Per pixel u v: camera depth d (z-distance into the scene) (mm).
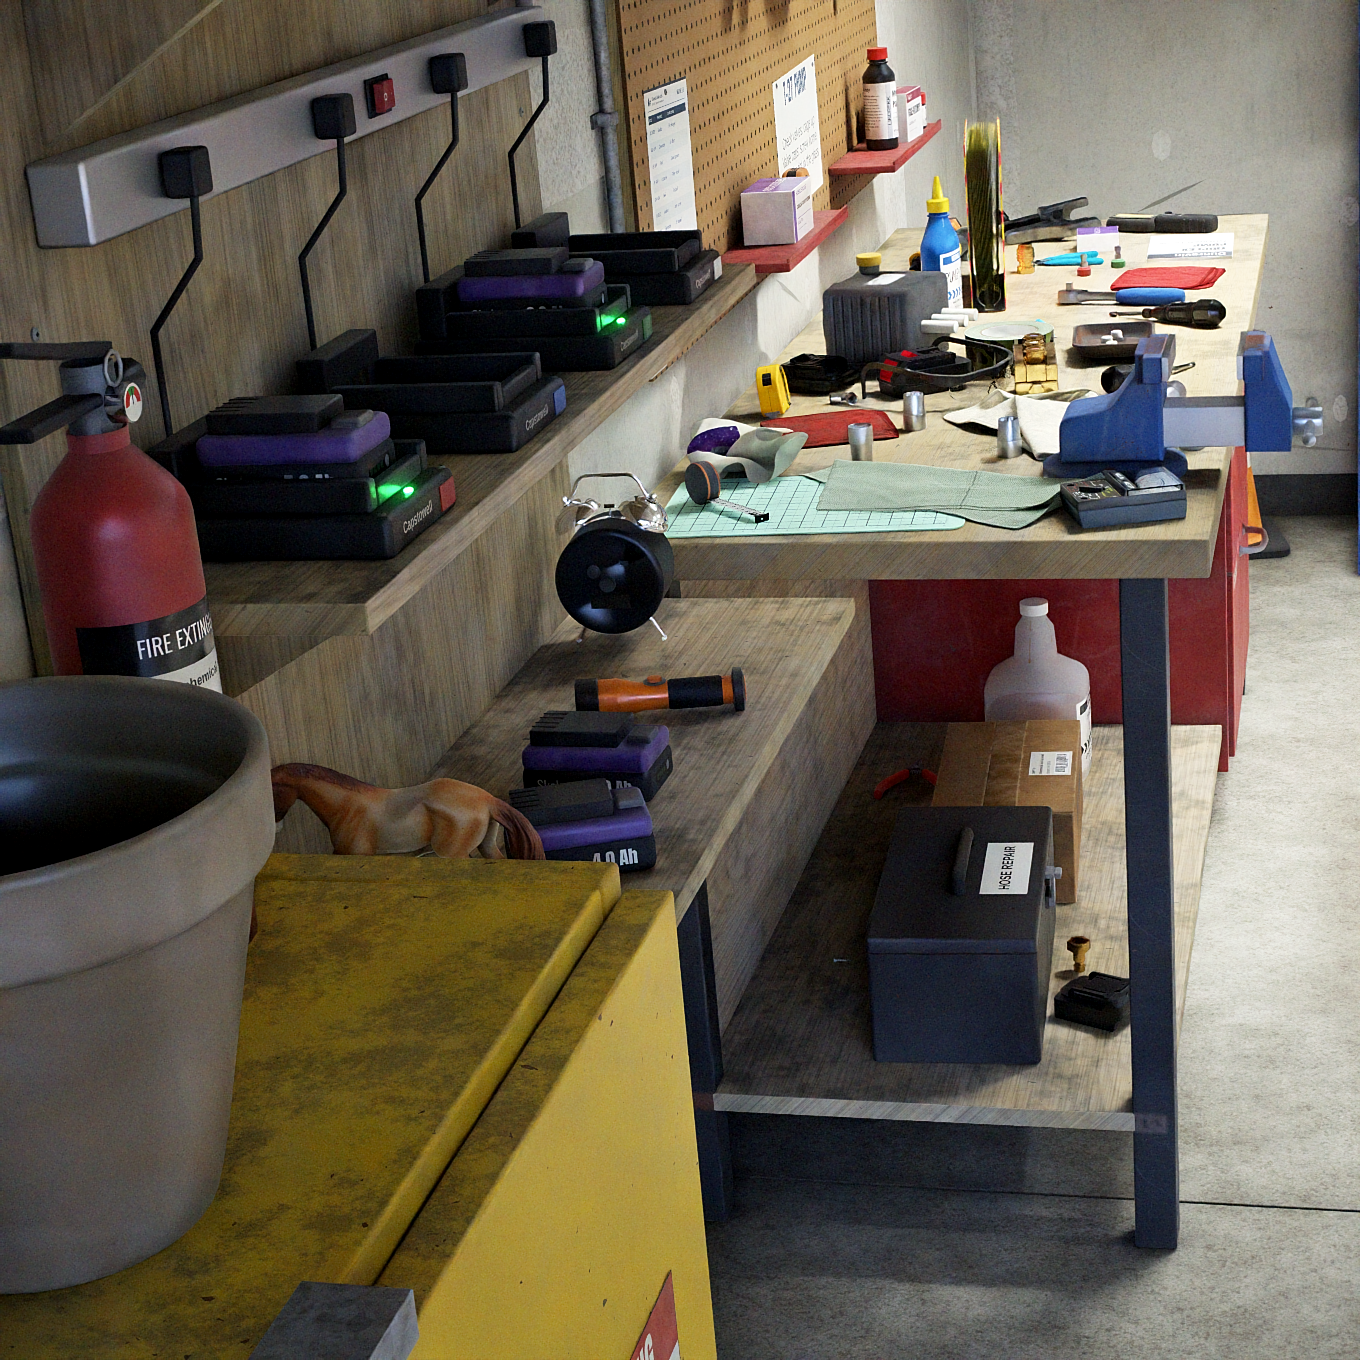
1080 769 3763
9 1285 1060
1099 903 3510
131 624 1291
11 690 1170
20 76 1572
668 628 2604
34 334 1588
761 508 2928
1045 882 3214
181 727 1150
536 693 2449
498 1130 1199
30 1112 1007
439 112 2293
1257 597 5277
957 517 2825
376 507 1646
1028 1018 3070
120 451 1292
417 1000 1303
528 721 2377
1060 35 5566
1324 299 5623
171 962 1015
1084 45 5561
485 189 2416
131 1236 1067
